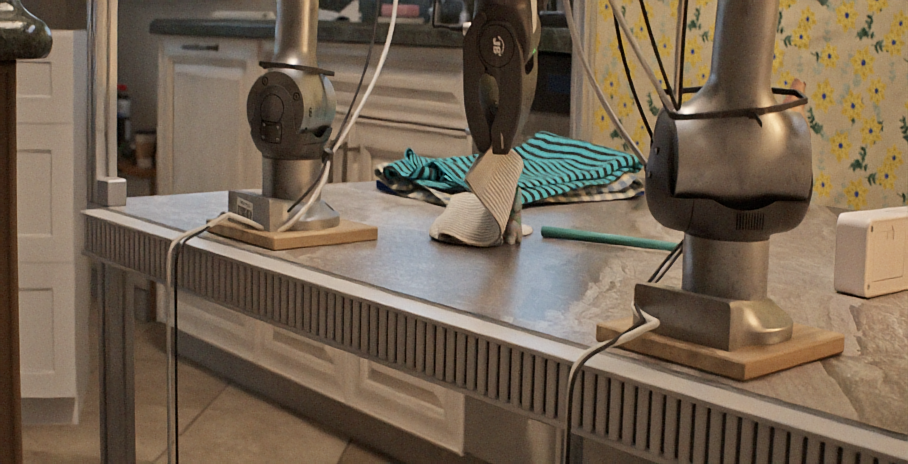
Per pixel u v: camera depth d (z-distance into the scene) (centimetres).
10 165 97.8
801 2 181.0
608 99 210.9
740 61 86.5
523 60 126.9
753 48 86.2
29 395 321.7
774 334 88.0
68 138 316.1
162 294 399.4
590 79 91.7
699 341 87.4
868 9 172.6
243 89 353.0
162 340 425.5
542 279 116.3
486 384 96.7
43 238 317.7
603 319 100.8
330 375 325.0
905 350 93.7
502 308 103.4
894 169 171.2
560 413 90.4
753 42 86.0
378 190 175.7
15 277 99.0
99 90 151.5
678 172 87.2
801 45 181.5
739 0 85.5
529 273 119.0
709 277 89.3
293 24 129.7
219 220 128.3
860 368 87.9
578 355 90.5
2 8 95.1
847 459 72.6
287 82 127.4
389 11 372.4
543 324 98.2
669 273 121.8
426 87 287.6
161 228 138.8
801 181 88.7
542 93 257.6
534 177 172.0
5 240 98.6
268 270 118.2
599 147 183.8
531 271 120.1
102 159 152.8
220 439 326.5
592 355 85.2
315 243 128.5
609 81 210.5
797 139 88.7
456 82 280.2
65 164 316.7
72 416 331.6
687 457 82.0
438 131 284.7
